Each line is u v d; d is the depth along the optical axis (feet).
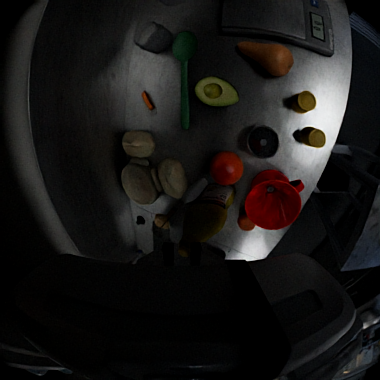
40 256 0.838
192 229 0.752
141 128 1.319
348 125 1.963
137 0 0.446
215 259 0.335
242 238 1.444
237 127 0.971
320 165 0.802
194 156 1.239
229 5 0.370
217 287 0.214
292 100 0.679
